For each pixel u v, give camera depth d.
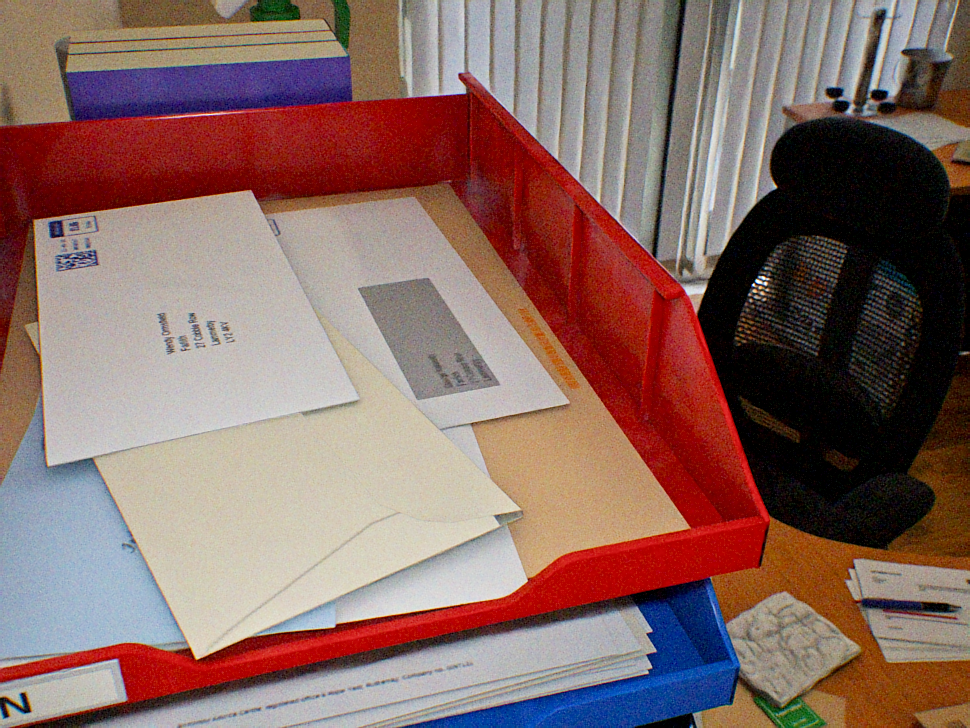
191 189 0.564
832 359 1.928
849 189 1.734
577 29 3.058
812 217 1.902
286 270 0.472
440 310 0.461
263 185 0.574
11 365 0.420
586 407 0.401
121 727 0.345
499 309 0.464
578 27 3.056
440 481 0.345
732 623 1.340
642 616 0.395
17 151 0.528
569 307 0.456
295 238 0.523
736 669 0.357
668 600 0.403
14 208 0.542
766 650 1.320
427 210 0.563
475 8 2.934
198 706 0.352
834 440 1.947
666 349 0.372
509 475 0.363
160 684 0.282
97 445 0.357
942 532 2.637
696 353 0.349
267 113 0.555
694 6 3.128
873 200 1.707
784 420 2.038
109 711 0.350
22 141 0.526
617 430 0.388
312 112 0.561
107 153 0.541
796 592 1.422
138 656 0.274
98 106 0.541
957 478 2.830
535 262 0.505
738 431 2.130
